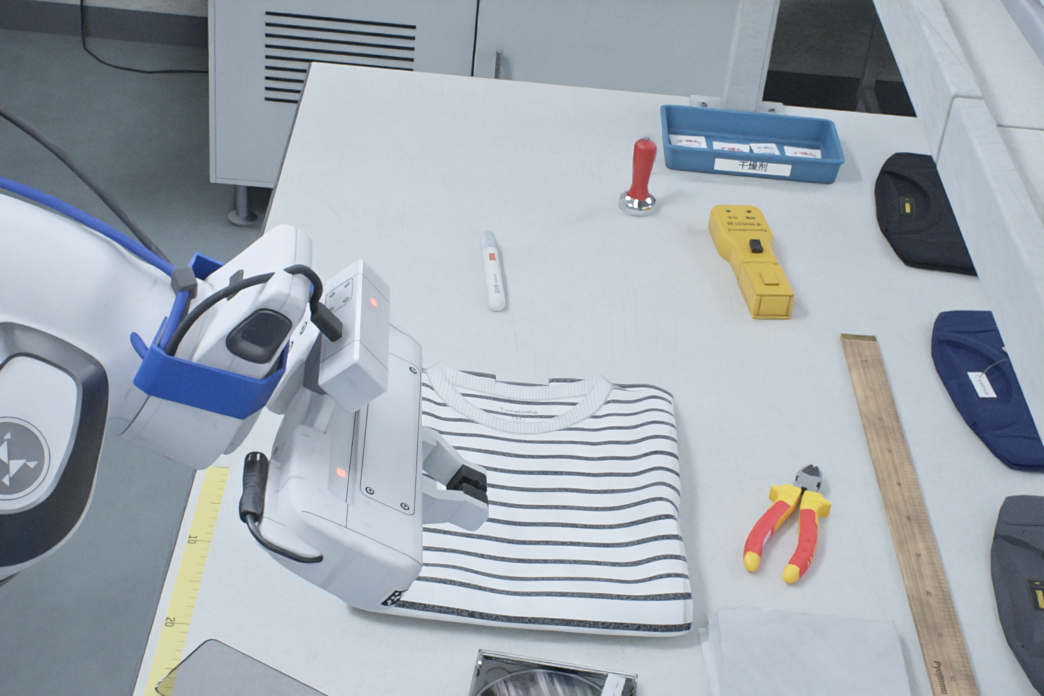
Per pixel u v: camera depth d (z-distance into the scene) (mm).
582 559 1445
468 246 1895
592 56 3298
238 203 3545
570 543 1462
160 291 849
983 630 1454
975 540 1553
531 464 1549
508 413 1627
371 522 847
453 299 1803
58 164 3690
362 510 850
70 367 803
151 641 1351
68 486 795
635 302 1832
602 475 1543
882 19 873
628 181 2055
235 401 844
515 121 2158
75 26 4206
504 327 1768
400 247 1880
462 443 1563
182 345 840
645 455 1558
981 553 1539
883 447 1647
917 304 1884
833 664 1383
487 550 1446
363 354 840
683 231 1968
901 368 1775
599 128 2164
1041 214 675
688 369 1736
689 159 2077
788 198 2058
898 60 832
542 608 1386
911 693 1383
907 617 1458
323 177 1992
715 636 1404
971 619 1464
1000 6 852
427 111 2158
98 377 814
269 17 3271
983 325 1831
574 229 1948
